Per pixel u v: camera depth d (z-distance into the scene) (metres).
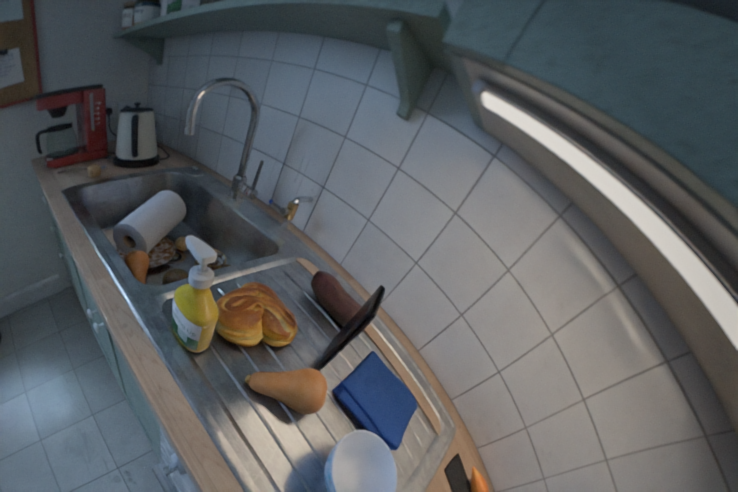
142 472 1.163
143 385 0.374
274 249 0.586
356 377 0.400
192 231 0.837
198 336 0.366
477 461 0.375
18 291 1.393
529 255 0.167
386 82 0.195
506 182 0.142
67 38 0.363
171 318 0.438
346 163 0.408
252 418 0.374
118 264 0.479
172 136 0.841
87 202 0.687
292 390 0.347
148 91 0.751
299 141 0.465
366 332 0.483
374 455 0.325
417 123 0.215
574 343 0.128
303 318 0.477
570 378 0.145
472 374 0.369
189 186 0.736
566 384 0.155
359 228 0.483
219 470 0.332
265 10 0.150
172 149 0.885
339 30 0.143
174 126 0.791
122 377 0.995
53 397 1.268
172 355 0.398
